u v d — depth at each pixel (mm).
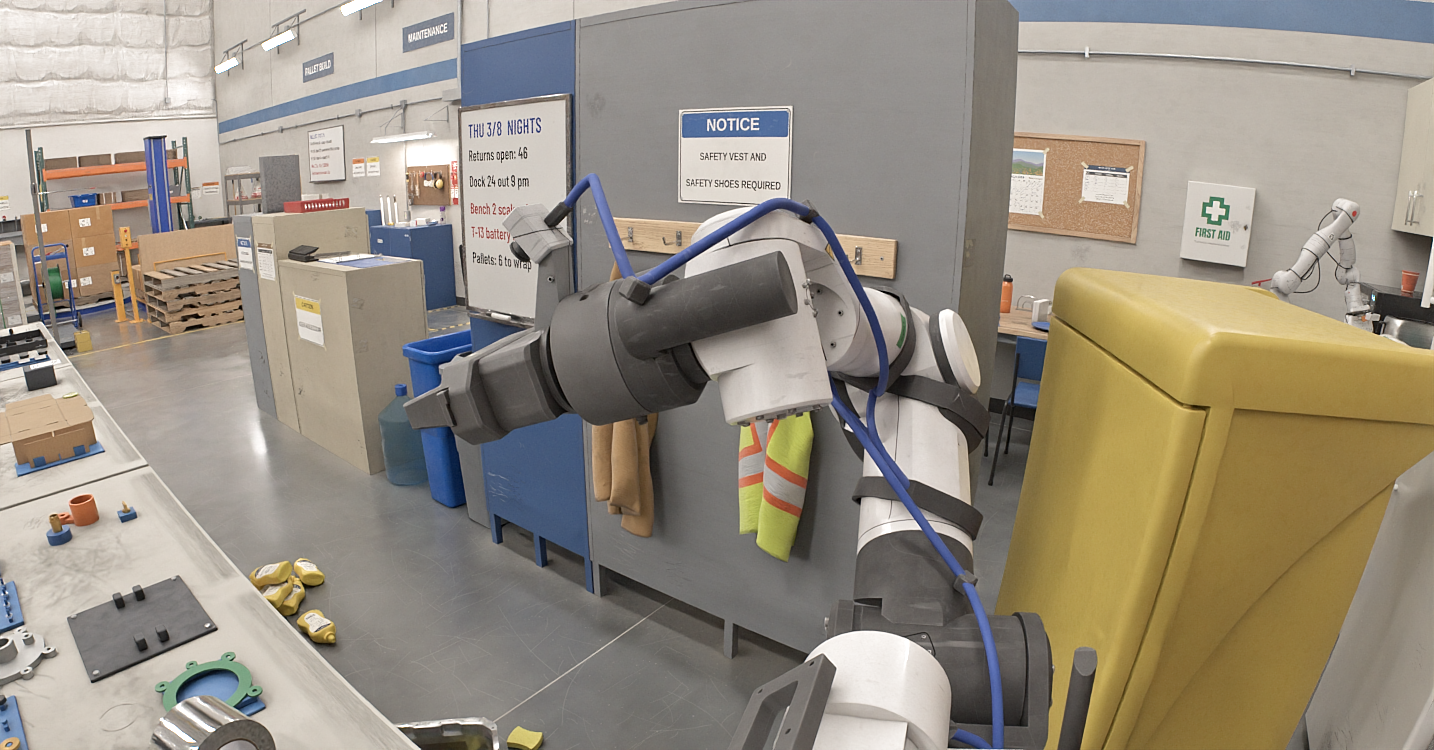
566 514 2581
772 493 1778
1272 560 1159
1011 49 1668
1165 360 1172
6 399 1936
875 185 1624
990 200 1669
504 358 439
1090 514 1466
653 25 1880
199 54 11201
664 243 1921
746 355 399
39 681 775
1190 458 1120
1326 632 1197
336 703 843
